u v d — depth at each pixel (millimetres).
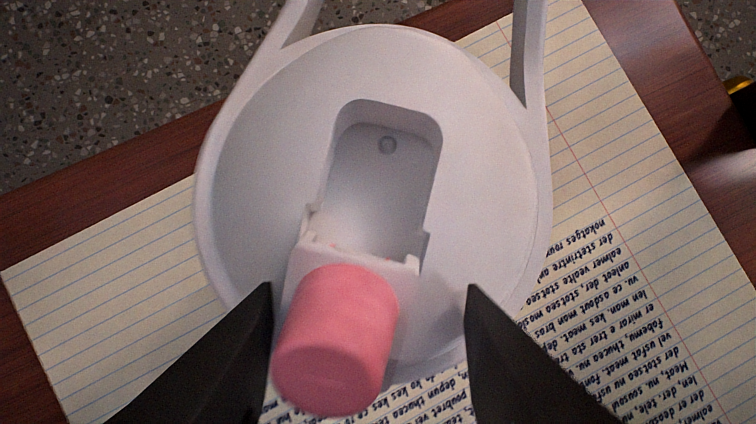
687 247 265
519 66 129
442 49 109
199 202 120
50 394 248
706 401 256
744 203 269
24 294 252
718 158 271
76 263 255
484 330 96
